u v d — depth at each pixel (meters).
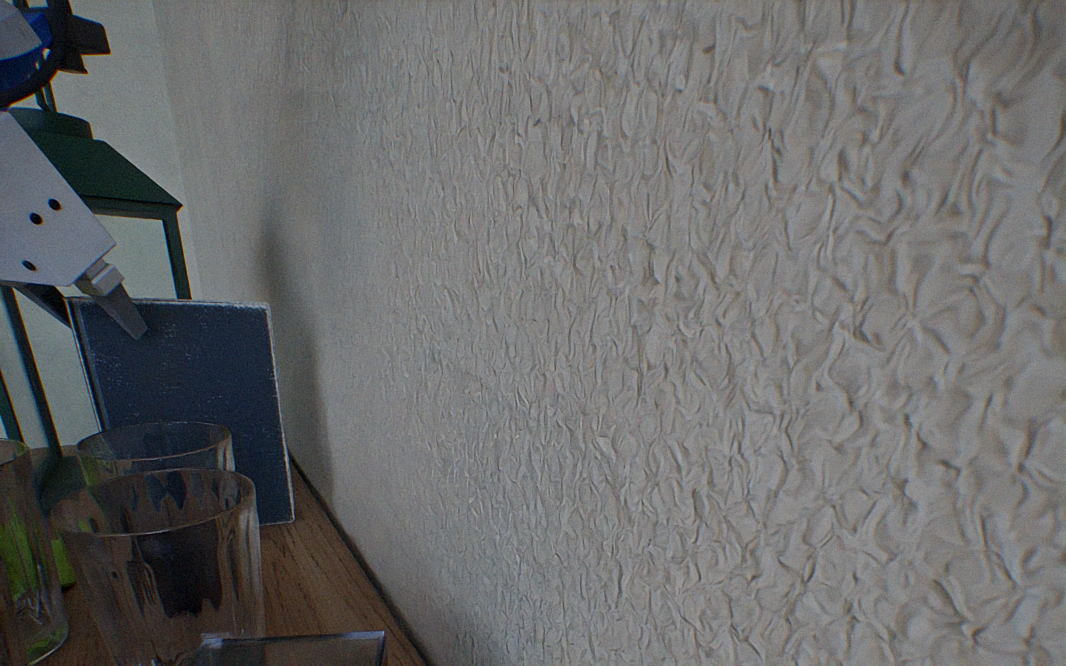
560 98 0.158
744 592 0.133
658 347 0.143
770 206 0.111
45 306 0.384
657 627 0.162
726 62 0.113
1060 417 0.080
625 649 0.176
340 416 0.442
